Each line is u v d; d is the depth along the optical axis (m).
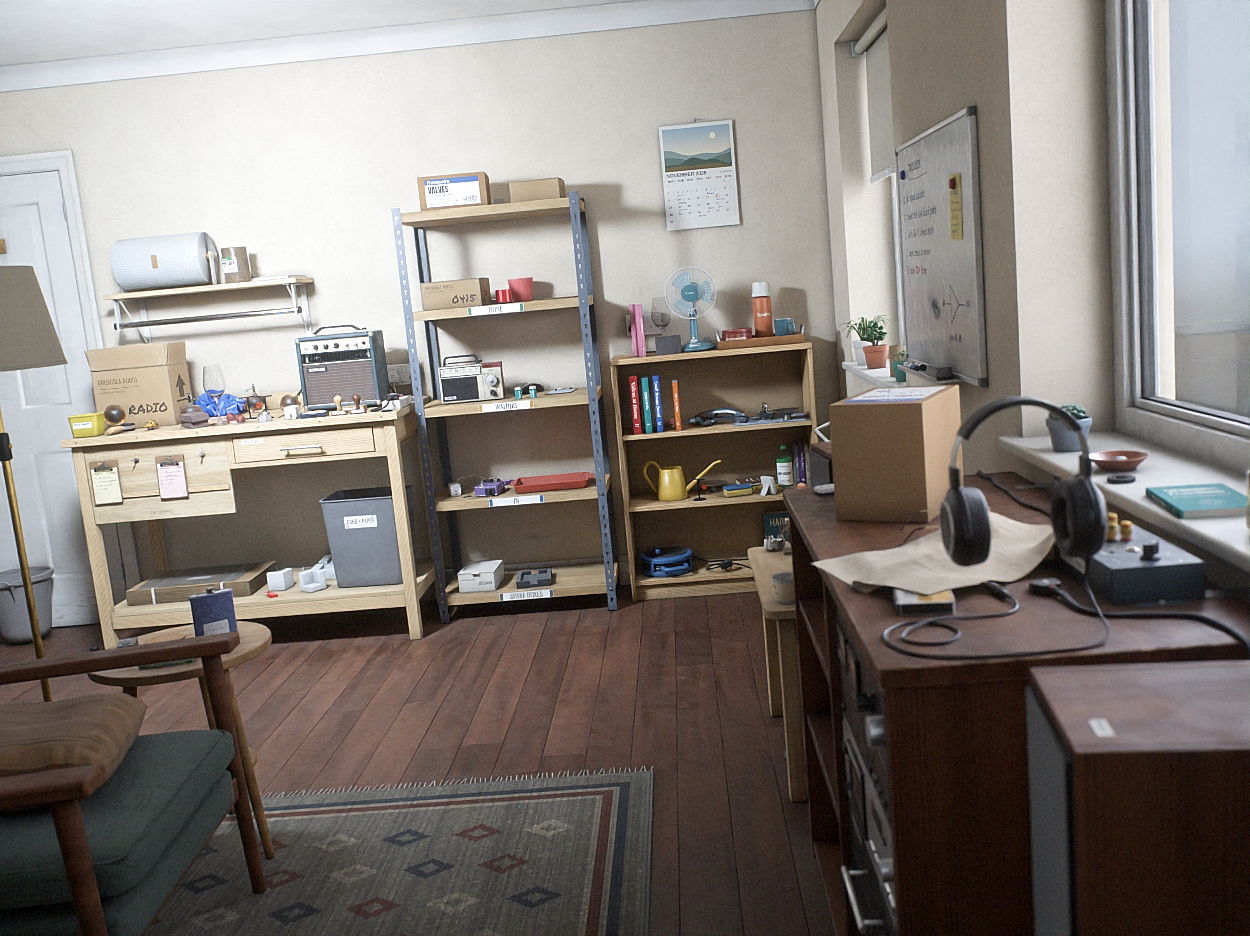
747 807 2.790
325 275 4.808
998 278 2.347
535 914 2.388
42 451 4.971
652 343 4.807
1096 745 0.880
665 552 4.778
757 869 2.497
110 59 4.647
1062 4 2.141
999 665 1.222
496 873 2.572
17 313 2.646
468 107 4.681
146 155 4.755
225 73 4.692
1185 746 0.864
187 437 4.307
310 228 4.780
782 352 4.772
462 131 4.697
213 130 4.730
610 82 4.646
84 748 2.066
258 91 4.699
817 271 4.737
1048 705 0.972
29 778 1.800
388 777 3.162
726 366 4.790
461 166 4.719
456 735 3.422
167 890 2.092
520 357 4.835
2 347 2.611
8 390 4.934
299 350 4.490
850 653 1.569
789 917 2.301
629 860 2.576
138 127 4.738
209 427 4.308
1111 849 0.879
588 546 4.954
